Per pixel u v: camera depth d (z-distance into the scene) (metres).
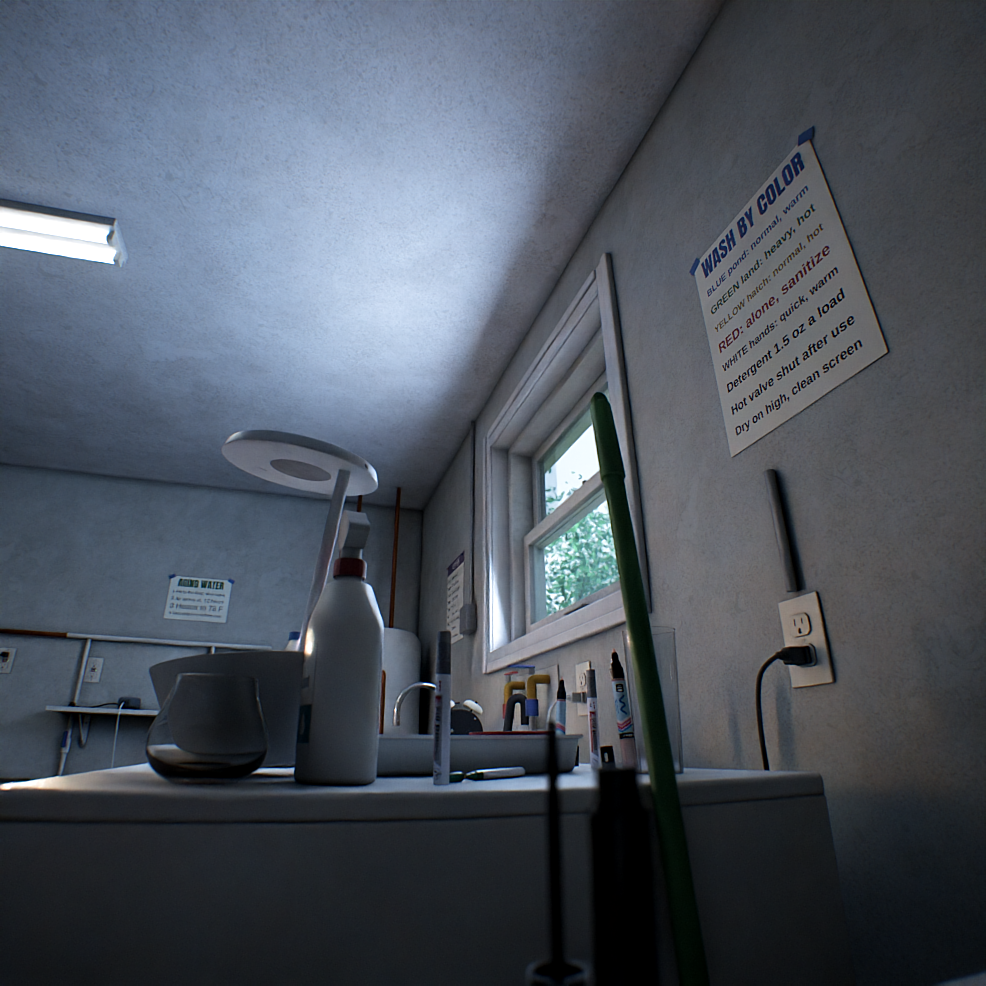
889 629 0.640
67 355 2.099
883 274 0.697
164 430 2.633
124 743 2.643
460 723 1.449
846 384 0.737
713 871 0.490
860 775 0.648
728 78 1.048
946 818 0.550
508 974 0.416
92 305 1.857
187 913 0.373
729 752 0.859
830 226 0.783
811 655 0.731
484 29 1.134
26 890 0.352
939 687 0.577
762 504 0.863
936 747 0.570
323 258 1.709
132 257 1.674
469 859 0.439
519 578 2.076
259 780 0.540
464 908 0.425
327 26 1.121
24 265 1.682
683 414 1.088
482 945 0.418
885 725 0.628
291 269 1.746
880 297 0.699
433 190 1.498
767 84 0.940
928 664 0.591
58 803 0.375
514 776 0.632
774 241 0.890
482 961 0.414
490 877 0.438
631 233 1.368
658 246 1.240
